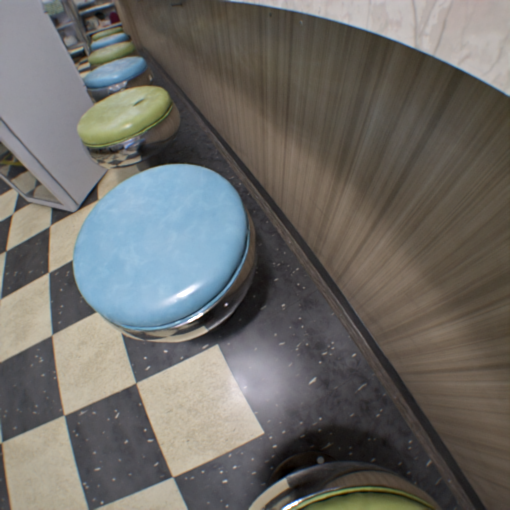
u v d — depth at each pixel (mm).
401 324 469
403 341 484
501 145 173
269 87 511
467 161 214
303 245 793
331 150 438
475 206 228
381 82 262
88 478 473
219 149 1154
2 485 424
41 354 650
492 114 167
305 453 525
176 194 433
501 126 165
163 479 491
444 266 308
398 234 377
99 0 3500
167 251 369
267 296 771
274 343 695
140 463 509
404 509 192
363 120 327
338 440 545
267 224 914
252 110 656
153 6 1079
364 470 268
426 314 383
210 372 651
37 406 562
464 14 80
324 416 582
